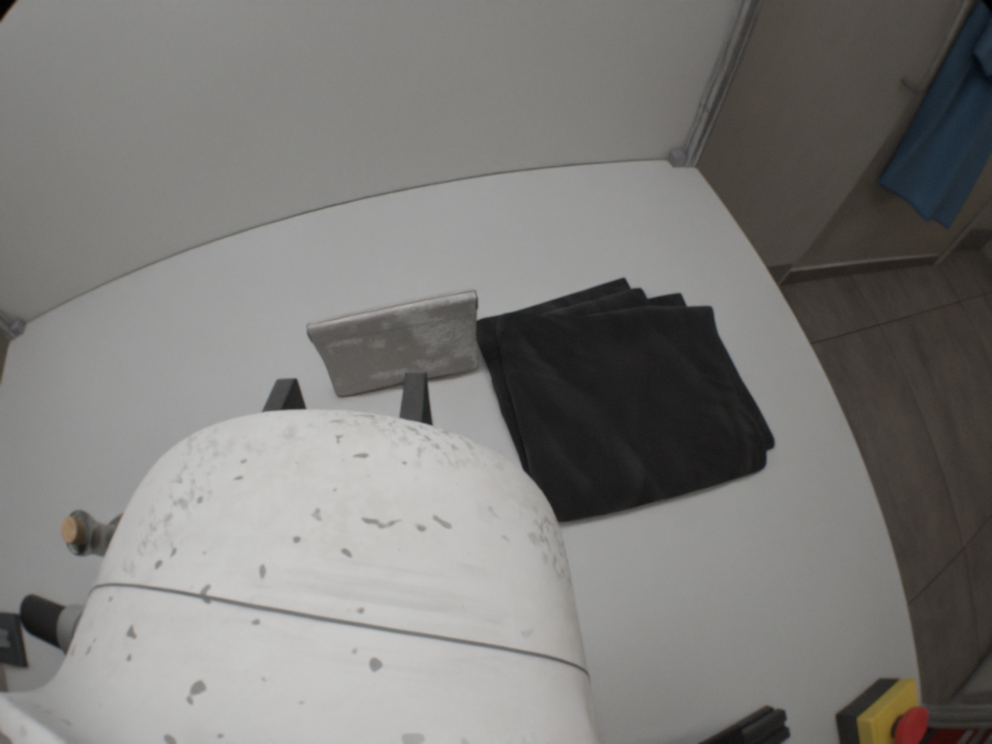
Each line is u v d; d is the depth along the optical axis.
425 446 0.059
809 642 0.309
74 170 0.287
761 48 0.519
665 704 0.292
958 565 0.999
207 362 0.392
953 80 0.528
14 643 0.231
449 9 0.310
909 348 1.361
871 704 0.251
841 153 0.766
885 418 1.225
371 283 0.435
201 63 0.272
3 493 0.308
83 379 0.375
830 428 0.397
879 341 1.358
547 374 0.381
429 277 0.441
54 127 0.235
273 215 0.459
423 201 0.484
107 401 0.367
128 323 0.406
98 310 0.412
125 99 0.261
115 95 0.251
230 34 0.261
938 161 0.762
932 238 1.369
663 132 0.501
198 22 0.236
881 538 0.348
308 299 0.425
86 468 0.337
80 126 0.254
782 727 0.257
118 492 0.332
